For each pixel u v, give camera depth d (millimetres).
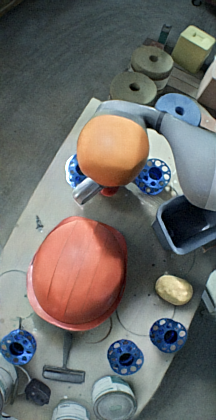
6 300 703
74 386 667
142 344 712
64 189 786
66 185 789
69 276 539
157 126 485
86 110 848
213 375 1389
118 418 547
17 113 1626
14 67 1708
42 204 770
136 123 463
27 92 1667
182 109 1342
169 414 1311
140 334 718
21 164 1556
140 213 792
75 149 815
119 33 1870
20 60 1727
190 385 1366
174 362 1393
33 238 748
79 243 563
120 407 555
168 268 765
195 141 422
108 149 423
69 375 653
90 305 563
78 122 836
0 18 1841
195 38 1447
